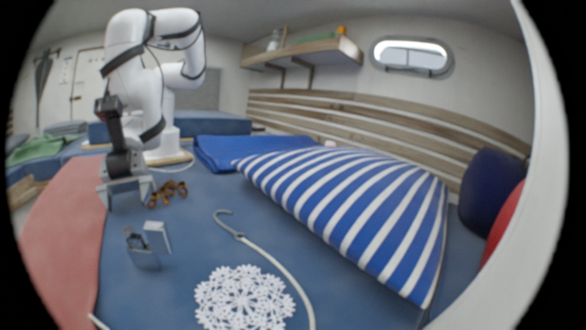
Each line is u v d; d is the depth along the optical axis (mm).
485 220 207
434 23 396
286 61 940
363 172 277
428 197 223
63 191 155
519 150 208
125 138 229
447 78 434
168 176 379
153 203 265
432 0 295
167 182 338
